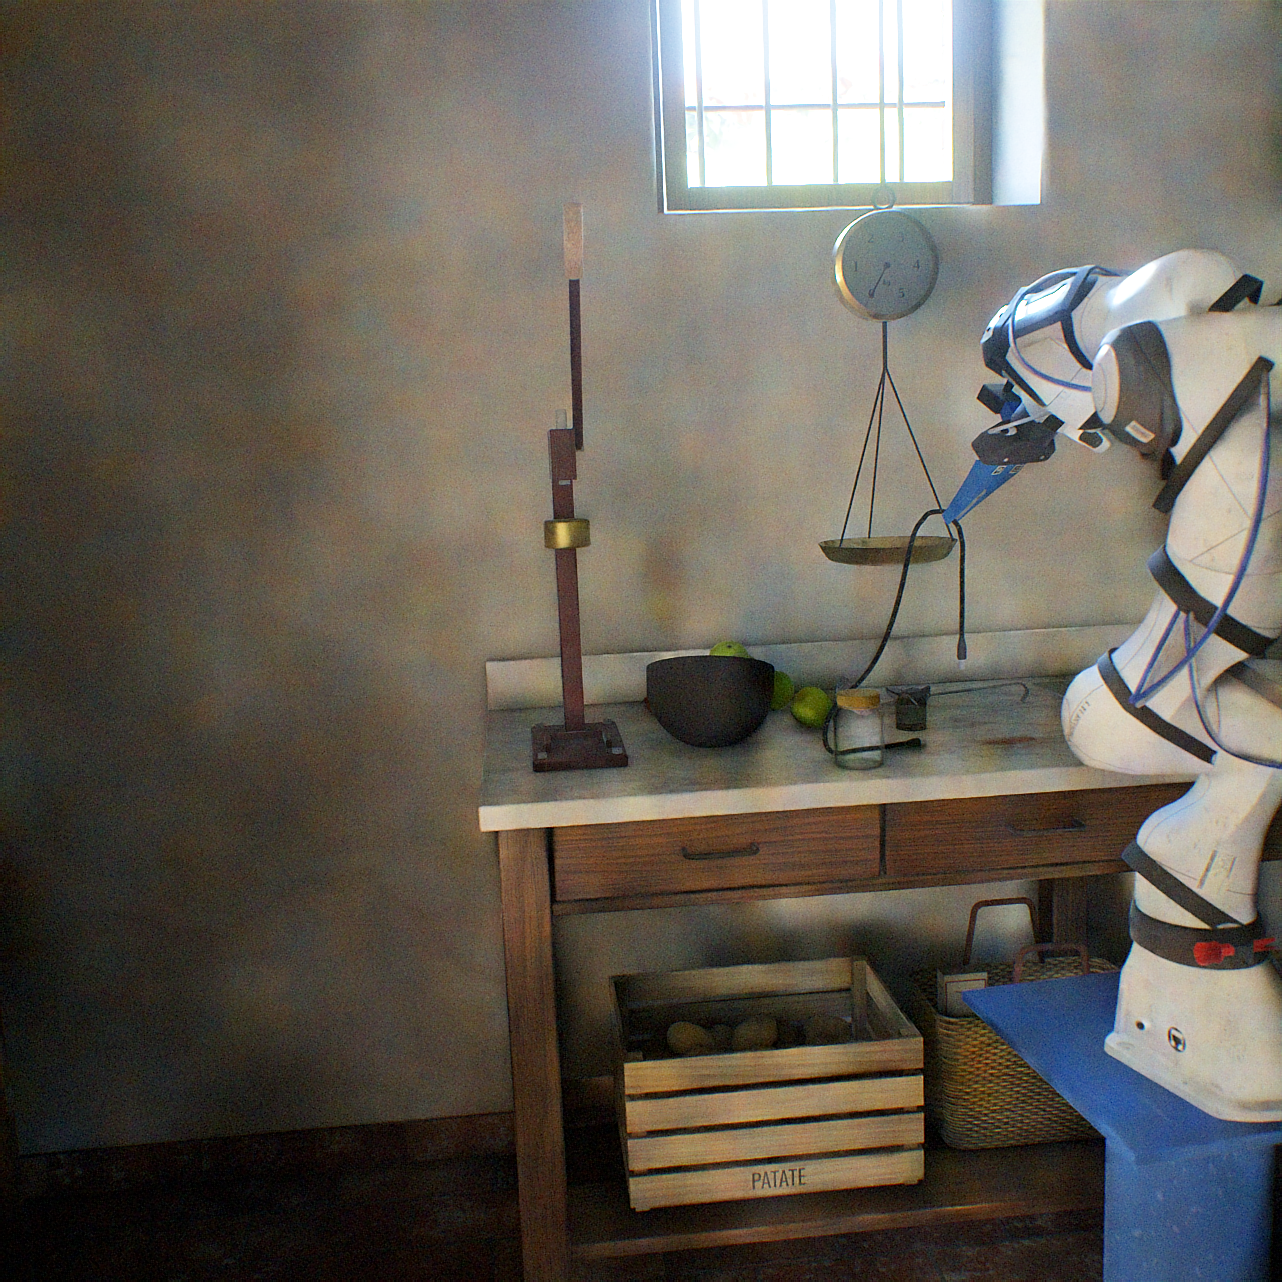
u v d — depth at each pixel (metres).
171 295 2.124
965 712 2.084
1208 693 1.154
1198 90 2.244
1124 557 2.362
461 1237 2.159
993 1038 1.982
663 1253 2.097
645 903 1.756
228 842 2.274
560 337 2.198
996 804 1.785
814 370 2.251
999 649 2.341
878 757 1.813
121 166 2.086
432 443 2.204
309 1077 2.356
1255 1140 1.081
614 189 2.170
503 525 2.237
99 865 2.257
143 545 2.181
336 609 2.230
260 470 2.182
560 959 2.370
